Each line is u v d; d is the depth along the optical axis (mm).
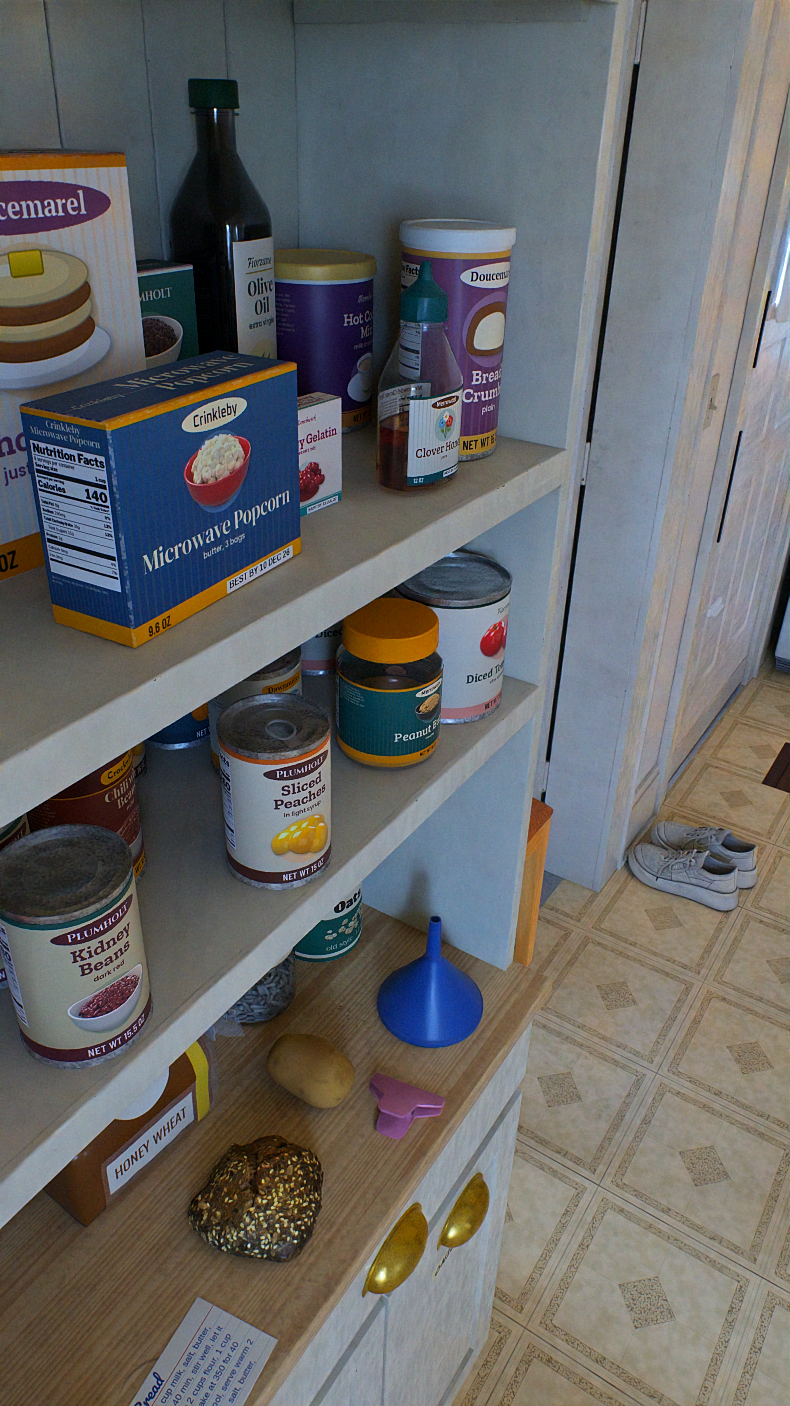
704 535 2404
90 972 520
